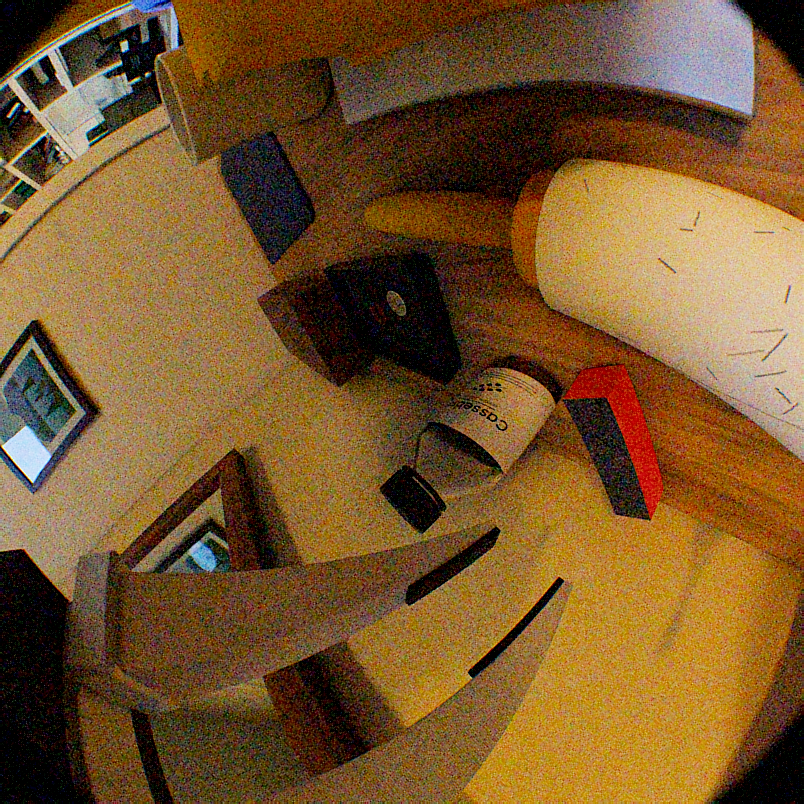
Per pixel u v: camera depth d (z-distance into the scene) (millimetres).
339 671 135
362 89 95
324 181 197
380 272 224
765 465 61
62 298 281
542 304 133
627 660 81
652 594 99
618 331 63
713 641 58
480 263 147
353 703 115
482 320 177
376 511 233
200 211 410
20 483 253
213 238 445
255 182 287
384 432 310
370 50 69
